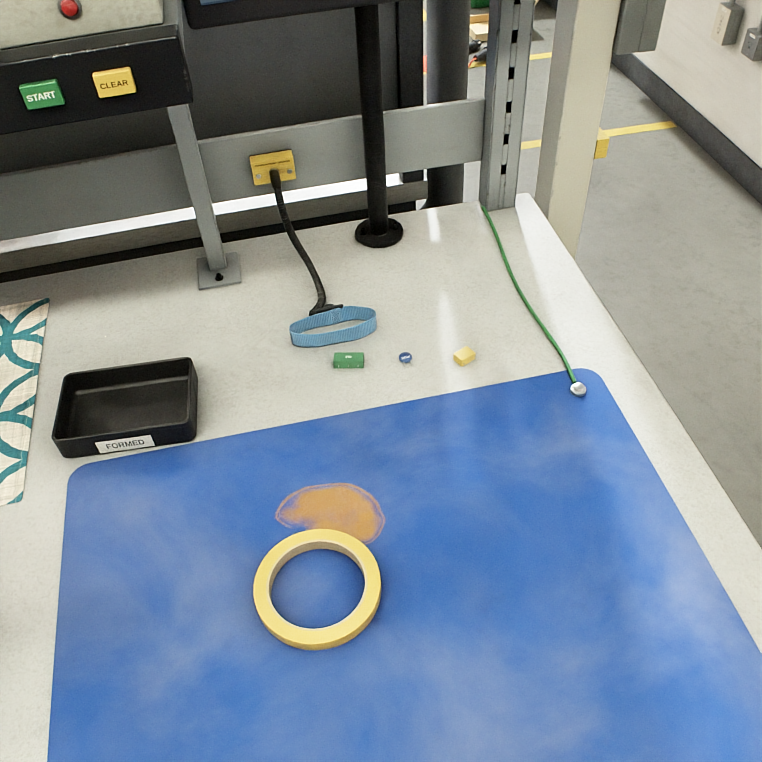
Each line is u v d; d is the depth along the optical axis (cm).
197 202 79.0
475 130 85.4
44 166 78.1
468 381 72.3
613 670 52.1
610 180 257.0
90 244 93.7
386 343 76.5
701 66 260.4
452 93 93.5
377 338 77.1
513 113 82.4
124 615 57.0
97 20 49.4
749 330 202.6
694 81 266.5
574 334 76.0
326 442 67.8
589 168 96.4
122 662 54.4
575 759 48.2
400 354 74.8
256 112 86.4
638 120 285.4
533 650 53.5
